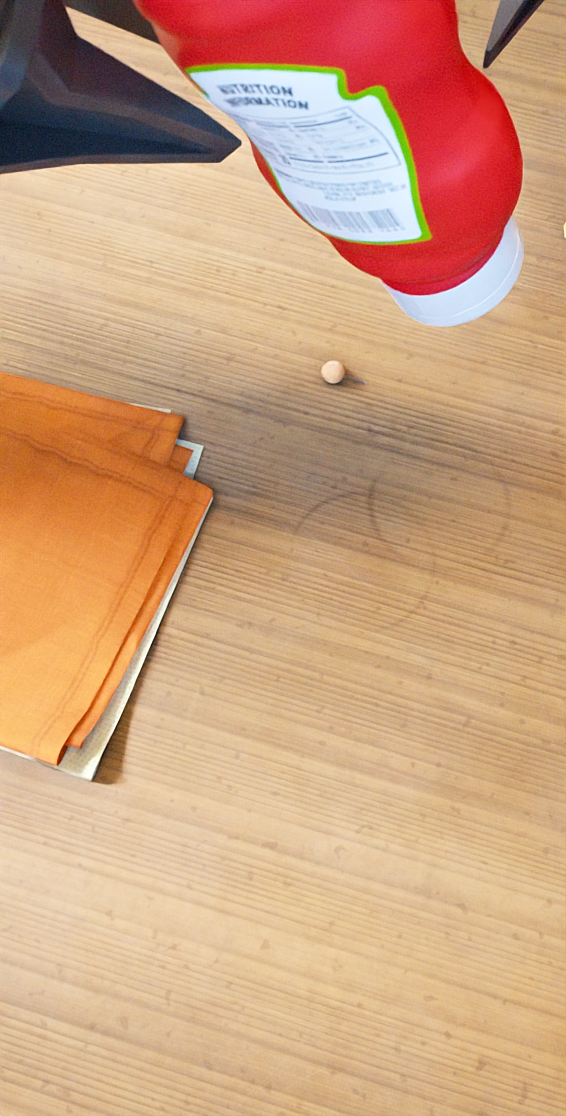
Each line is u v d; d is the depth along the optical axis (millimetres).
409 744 464
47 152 295
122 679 469
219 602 483
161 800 458
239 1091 425
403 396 513
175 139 306
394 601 483
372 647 477
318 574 487
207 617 481
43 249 537
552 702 470
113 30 577
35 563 480
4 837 453
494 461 503
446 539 492
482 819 455
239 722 467
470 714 468
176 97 292
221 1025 432
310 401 512
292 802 457
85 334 523
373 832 454
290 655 476
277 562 489
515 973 437
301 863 450
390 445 506
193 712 469
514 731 466
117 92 275
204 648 477
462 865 450
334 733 466
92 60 271
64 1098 424
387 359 519
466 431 508
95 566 479
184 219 542
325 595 484
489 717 468
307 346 521
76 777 461
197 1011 433
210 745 464
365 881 448
